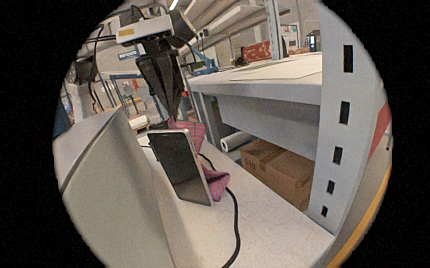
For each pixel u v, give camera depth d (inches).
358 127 4.89
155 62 9.96
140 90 217.44
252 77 14.54
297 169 26.26
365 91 4.22
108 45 12.20
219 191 12.39
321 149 6.69
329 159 6.50
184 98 126.61
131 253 4.22
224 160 17.05
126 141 11.38
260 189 12.25
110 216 4.21
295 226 8.89
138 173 10.75
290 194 26.33
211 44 91.24
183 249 9.09
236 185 13.24
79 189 3.25
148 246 5.89
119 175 6.71
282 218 9.60
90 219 3.13
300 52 208.95
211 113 32.31
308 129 15.23
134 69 355.93
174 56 10.28
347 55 5.00
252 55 58.17
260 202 11.15
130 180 8.08
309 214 9.10
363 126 4.71
